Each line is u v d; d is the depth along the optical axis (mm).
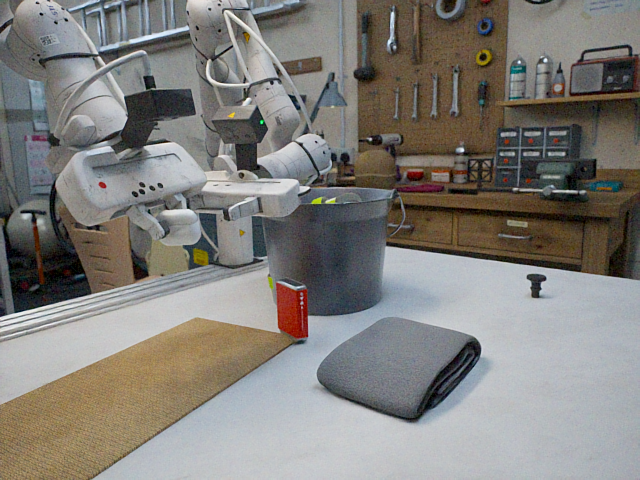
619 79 1844
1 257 2928
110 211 576
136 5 3739
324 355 827
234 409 668
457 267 1359
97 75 549
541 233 1708
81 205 559
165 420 638
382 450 572
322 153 900
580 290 1135
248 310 1056
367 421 632
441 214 1921
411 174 2439
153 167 657
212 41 938
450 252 2515
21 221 4402
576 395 682
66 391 719
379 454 565
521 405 660
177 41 3522
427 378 650
